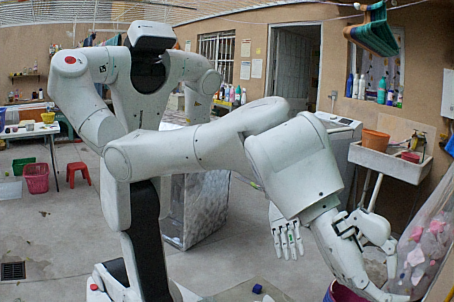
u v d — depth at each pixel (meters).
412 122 2.091
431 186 1.930
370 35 0.917
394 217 2.305
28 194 2.693
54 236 2.041
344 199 2.657
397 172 1.797
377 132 2.256
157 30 0.685
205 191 2.121
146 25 0.673
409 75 2.054
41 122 3.008
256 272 1.874
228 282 1.762
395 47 1.092
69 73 0.544
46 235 2.028
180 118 2.236
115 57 0.655
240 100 4.173
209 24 4.795
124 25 5.431
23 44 4.334
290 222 0.671
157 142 0.484
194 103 0.951
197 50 5.277
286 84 4.033
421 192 2.032
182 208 2.010
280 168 0.309
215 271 1.879
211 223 2.294
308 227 2.506
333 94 2.879
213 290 1.676
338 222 0.275
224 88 4.784
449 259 0.723
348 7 2.504
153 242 0.897
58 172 3.388
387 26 0.992
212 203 2.240
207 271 1.875
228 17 4.319
